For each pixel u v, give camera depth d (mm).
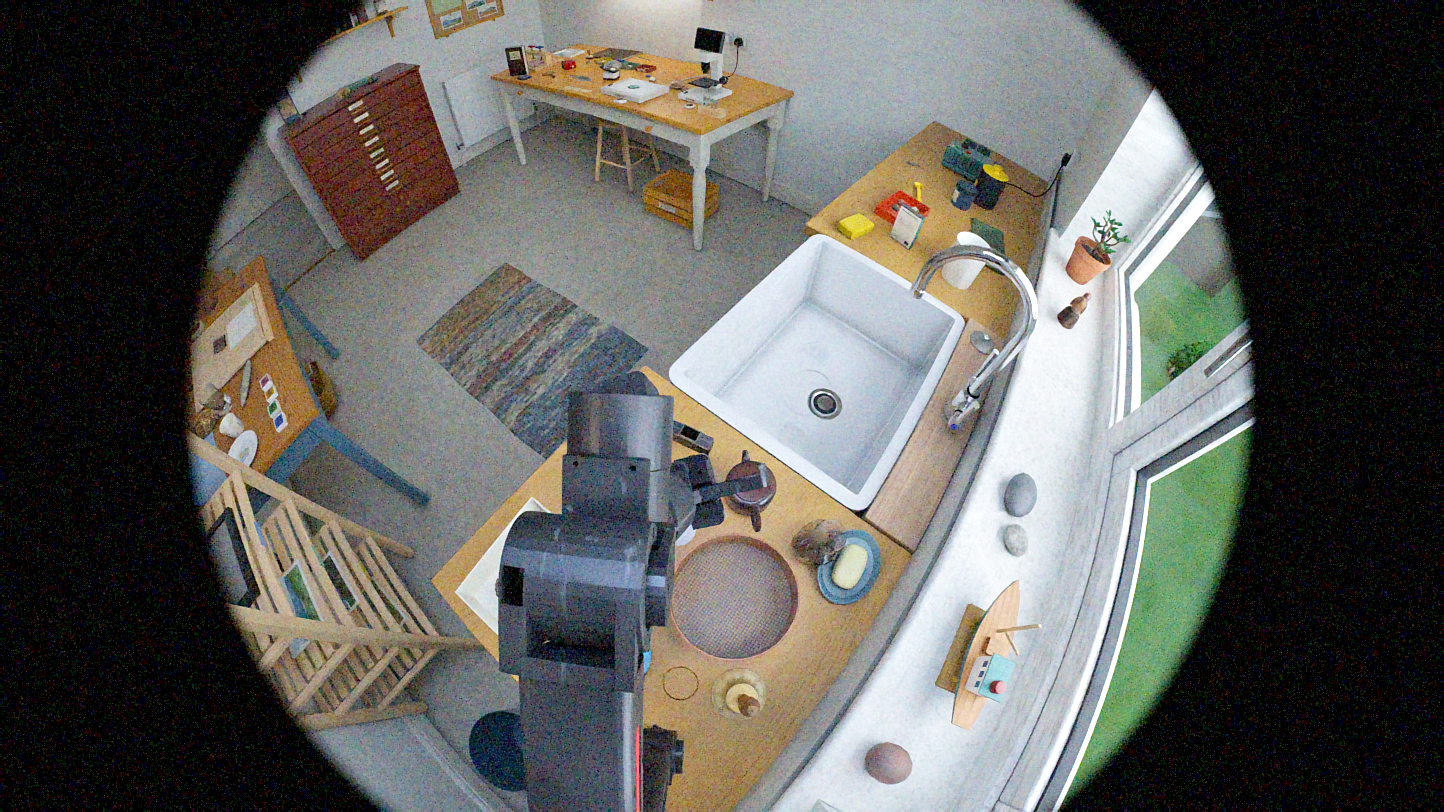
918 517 699
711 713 539
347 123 1662
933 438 779
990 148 1579
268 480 760
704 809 458
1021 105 1339
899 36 1454
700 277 2226
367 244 2246
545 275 2205
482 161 2902
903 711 423
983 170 1172
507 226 2434
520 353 1930
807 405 1083
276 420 854
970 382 777
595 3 2182
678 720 531
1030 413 654
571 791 137
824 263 1122
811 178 2383
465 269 2230
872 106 1813
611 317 2064
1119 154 694
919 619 485
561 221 2454
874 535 691
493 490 1593
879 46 1548
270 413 863
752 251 2353
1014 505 542
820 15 1583
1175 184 612
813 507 715
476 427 1729
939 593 502
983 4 1122
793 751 474
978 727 404
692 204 2283
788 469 749
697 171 1901
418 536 1461
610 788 139
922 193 1253
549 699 148
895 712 423
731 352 999
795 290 1130
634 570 160
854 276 1086
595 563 161
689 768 492
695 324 2061
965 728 366
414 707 1055
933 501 714
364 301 2099
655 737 425
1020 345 595
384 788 672
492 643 566
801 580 651
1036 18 1030
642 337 2009
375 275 2216
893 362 1167
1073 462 607
